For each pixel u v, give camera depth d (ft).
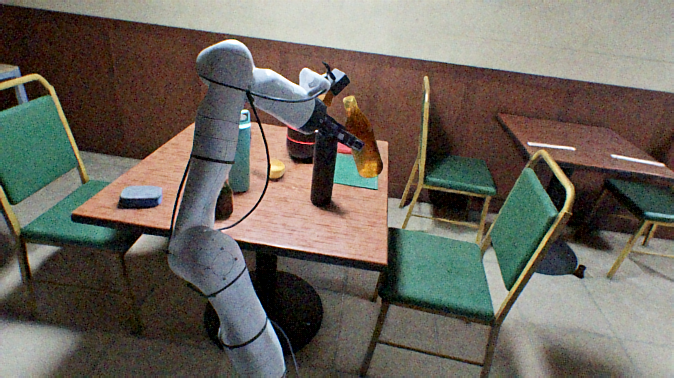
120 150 9.742
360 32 7.842
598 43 7.434
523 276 4.060
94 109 9.310
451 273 4.864
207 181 2.065
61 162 5.377
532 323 6.326
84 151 9.870
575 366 5.670
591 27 7.325
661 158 8.271
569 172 7.262
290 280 6.514
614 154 6.665
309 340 5.532
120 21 8.275
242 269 2.097
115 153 9.799
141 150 9.670
